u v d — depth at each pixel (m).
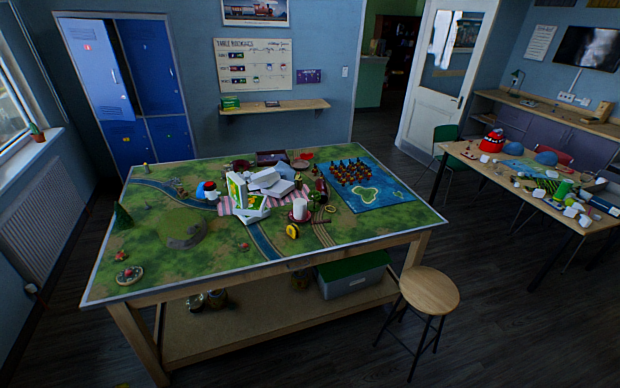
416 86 4.078
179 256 1.364
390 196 1.878
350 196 1.857
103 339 1.912
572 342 2.044
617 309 2.295
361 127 5.488
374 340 1.991
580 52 3.571
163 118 2.855
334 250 1.460
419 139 4.253
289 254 1.408
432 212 1.755
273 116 3.694
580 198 2.225
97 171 3.334
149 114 2.793
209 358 1.841
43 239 2.119
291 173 2.070
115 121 2.727
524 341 2.034
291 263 1.468
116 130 2.771
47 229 2.184
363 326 2.074
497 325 2.129
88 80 2.472
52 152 2.513
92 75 2.445
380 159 4.368
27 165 2.023
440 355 1.925
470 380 1.802
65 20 2.220
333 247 1.461
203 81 3.199
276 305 1.927
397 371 1.827
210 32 2.972
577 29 3.563
